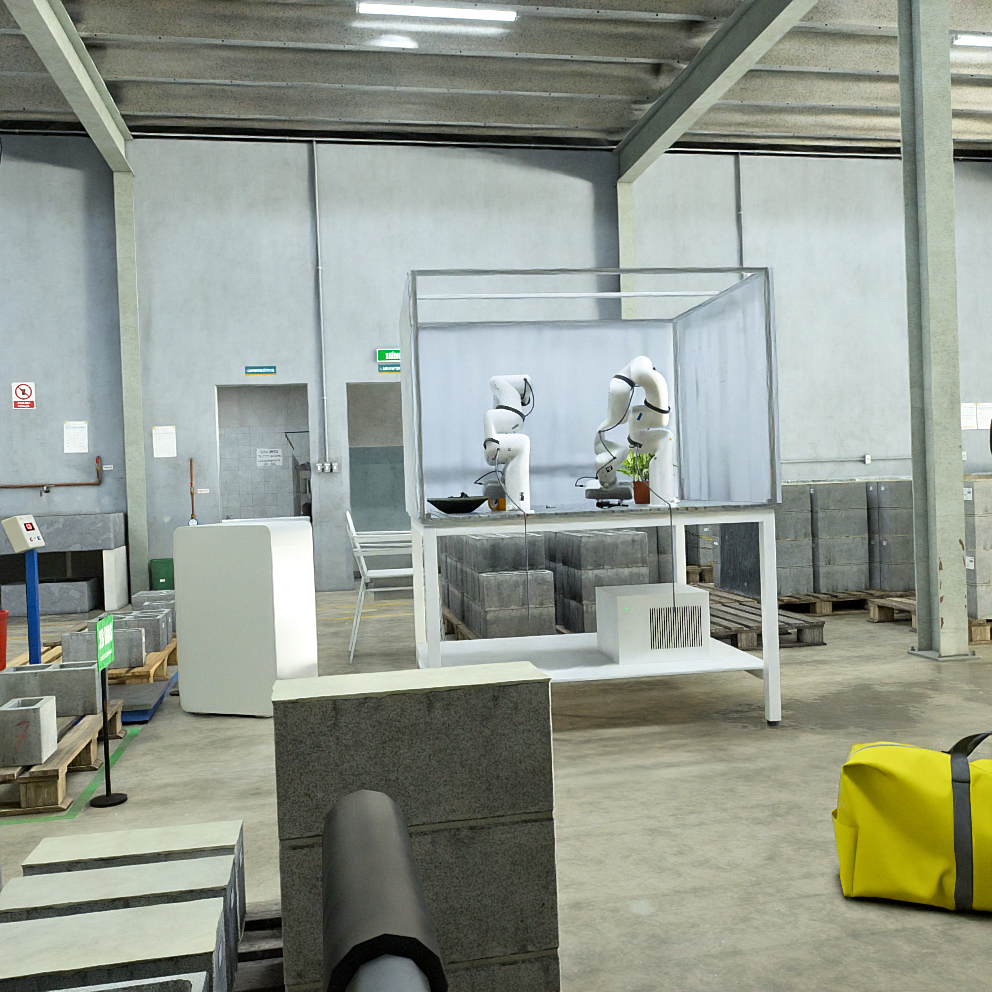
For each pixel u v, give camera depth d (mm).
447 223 9825
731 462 4338
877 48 8240
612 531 5642
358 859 296
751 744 3622
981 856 2141
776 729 3815
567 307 10063
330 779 1315
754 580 6795
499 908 1364
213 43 7813
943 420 5065
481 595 5275
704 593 4081
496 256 9921
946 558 5073
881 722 3861
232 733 4083
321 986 1317
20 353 9080
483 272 3690
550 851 1378
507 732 1365
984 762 2355
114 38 7650
